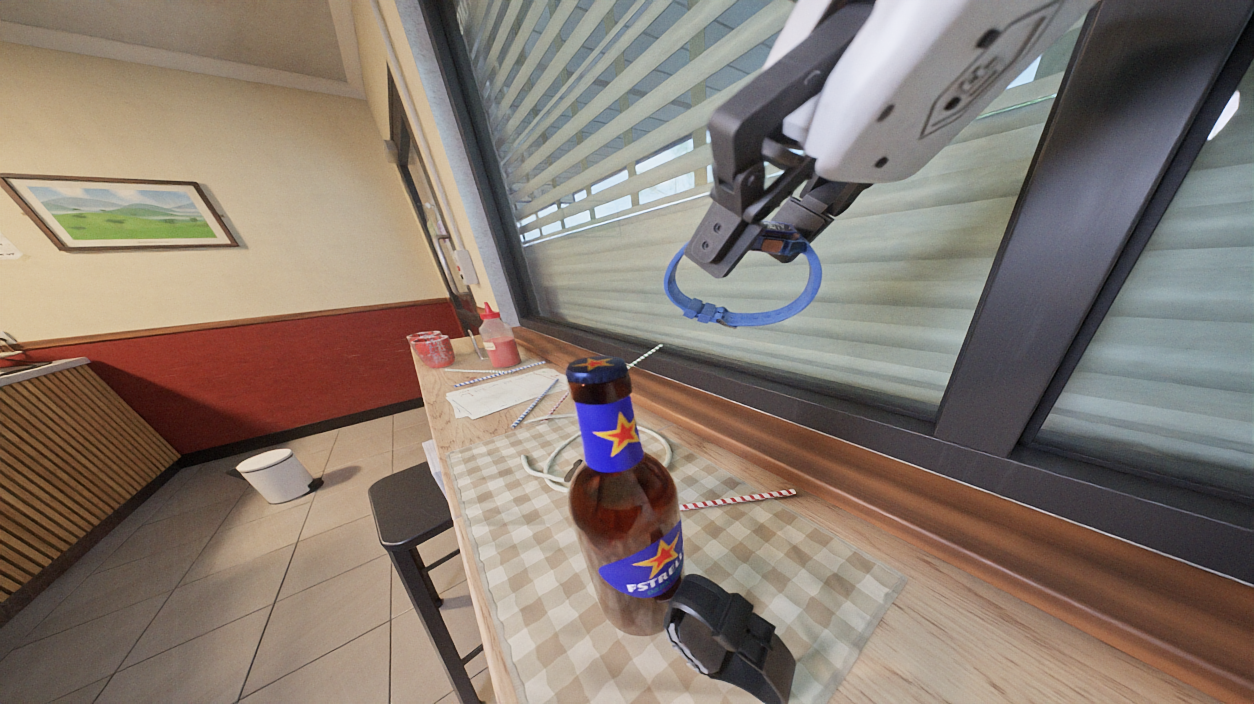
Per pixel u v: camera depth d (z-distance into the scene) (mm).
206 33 1318
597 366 133
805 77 91
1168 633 158
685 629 170
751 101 93
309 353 1996
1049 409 233
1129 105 154
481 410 536
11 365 1441
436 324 2339
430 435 2001
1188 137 161
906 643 182
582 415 139
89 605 1043
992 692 160
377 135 1868
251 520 1375
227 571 1131
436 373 771
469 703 686
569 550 259
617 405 136
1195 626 160
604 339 726
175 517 1432
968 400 244
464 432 469
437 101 887
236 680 810
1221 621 161
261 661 847
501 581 237
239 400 1886
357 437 2049
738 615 157
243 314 1789
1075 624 178
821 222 182
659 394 489
